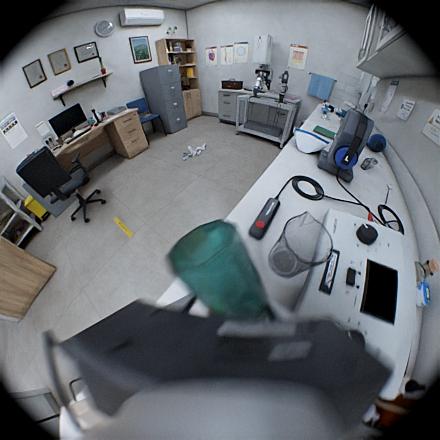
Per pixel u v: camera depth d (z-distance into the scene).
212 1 0.951
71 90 1.092
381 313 0.118
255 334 0.055
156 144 2.385
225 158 1.982
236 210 0.309
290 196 0.331
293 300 0.202
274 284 0.220
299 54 1.311
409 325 0.085
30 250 1.161
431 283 0.131
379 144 0.473
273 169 0.394
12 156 0.807
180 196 1.564
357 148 0.254
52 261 1.101
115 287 1.007
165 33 1.447
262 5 0.822
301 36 1.045
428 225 0.193
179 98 2.238
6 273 0.519
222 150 2.122
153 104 2.231
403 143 0.376
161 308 0.072
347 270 0.180
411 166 0.317
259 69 1.816
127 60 1.423
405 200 0.329
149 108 2.367
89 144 1.813
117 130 1.679
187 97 2.633
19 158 0.920
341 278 0.177
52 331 0.694
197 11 1.204
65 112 1.154
